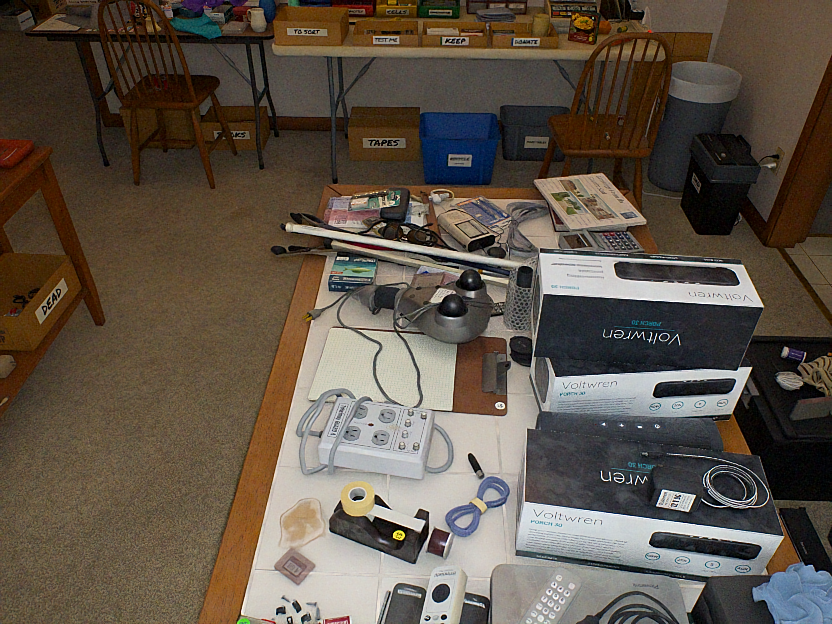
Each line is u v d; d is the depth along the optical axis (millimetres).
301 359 1402
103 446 2191
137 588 1807
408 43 3085
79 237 3182
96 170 3723
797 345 2106
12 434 2228
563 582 940
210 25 3326
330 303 1549
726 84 3371
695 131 3312
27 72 4947
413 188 1984
